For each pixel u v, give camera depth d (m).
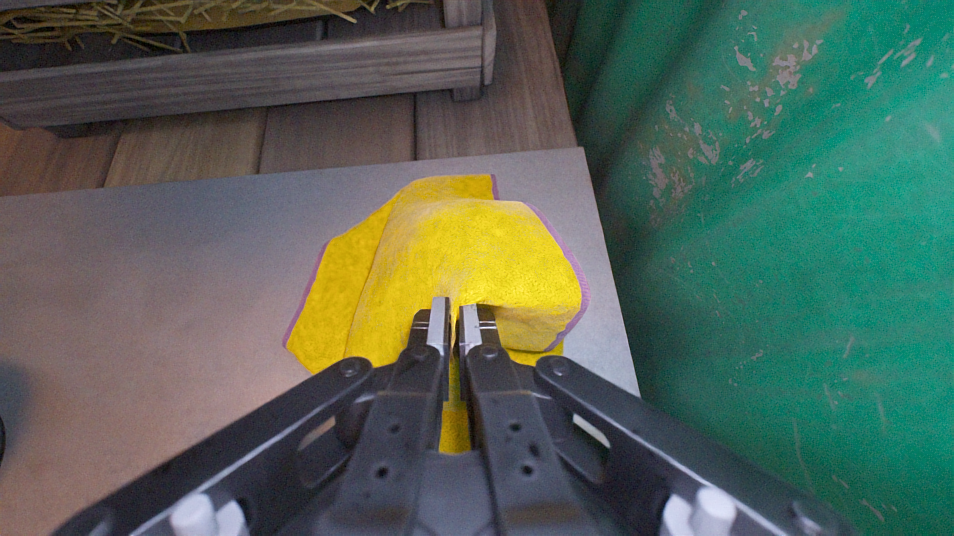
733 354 0.149
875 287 0.097
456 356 0.131
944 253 0.082
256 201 0.259
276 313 0.228
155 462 0.201
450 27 0.218
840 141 0.096
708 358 0.164
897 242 0.090
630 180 0.219
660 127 0.181
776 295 0.128
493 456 0.056
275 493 0.068
